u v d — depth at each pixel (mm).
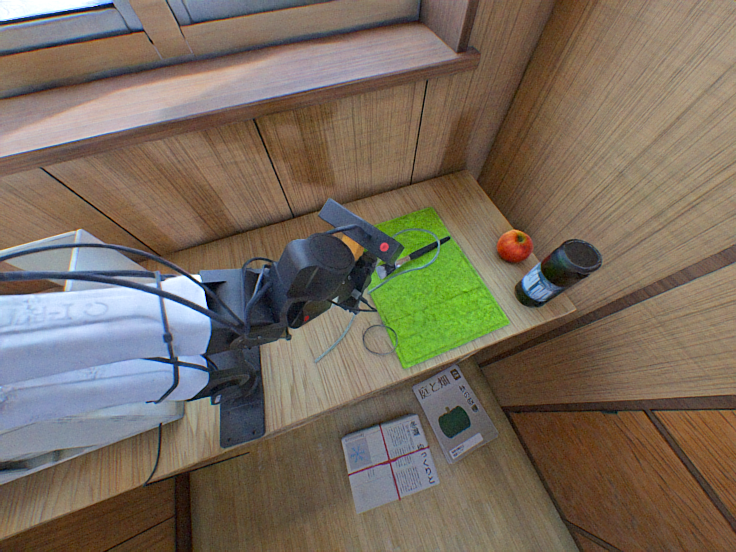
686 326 409
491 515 931
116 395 262
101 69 420
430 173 689
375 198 671
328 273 259
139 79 424
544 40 475
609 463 638
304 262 248
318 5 447
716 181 332
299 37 474
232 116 392
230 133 438
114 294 208
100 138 357
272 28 451
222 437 420
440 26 460
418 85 480
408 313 520
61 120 375
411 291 542
